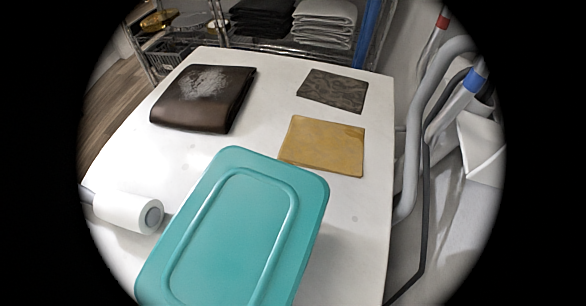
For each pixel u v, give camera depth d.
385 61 1.061
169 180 0.305
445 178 0.309
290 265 0.143
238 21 1.038
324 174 0.308
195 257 0.145
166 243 0.150
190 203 0.169
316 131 0.354
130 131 0.364
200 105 0.353
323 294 0.220
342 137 0.346
